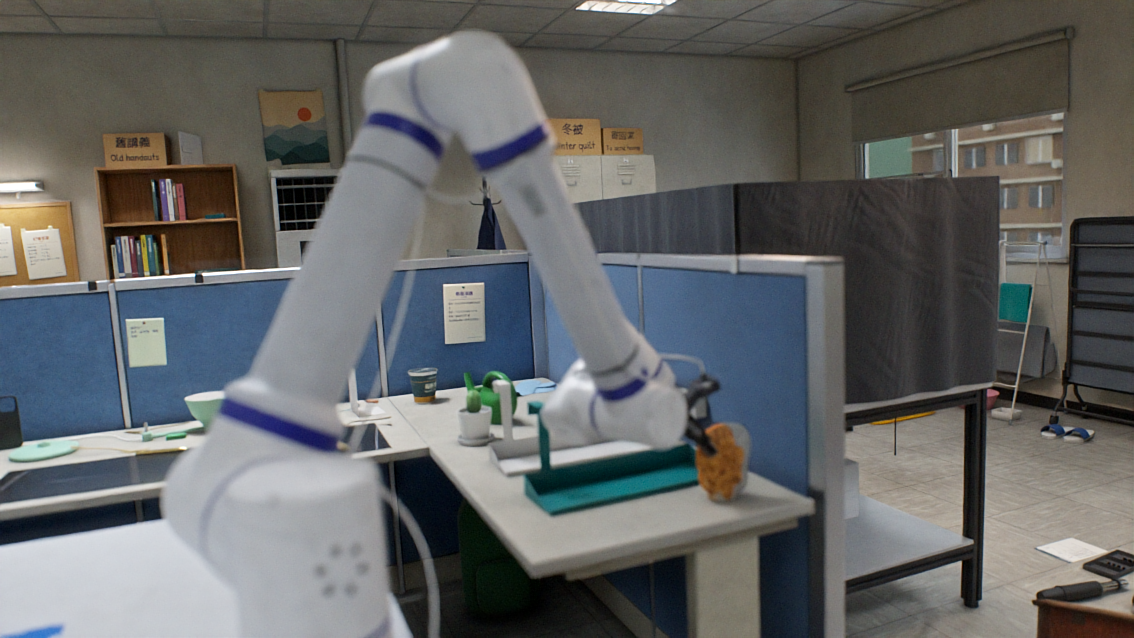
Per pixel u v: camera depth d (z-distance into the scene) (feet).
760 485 5.173
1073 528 9.869
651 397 3.866
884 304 7.036
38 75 15.244
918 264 7.195
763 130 21.819
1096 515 10.230
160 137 15.378
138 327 7.749
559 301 3.679
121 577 4.160
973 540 7.948
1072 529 9.841
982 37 16.359
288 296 3.262
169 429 7.627
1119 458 12.446
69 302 7.498
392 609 3.677
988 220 7.442
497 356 9.220
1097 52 14.114
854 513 8.754
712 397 6.019
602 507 4.927
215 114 16.548
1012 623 7.699
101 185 15.245
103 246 15.122
